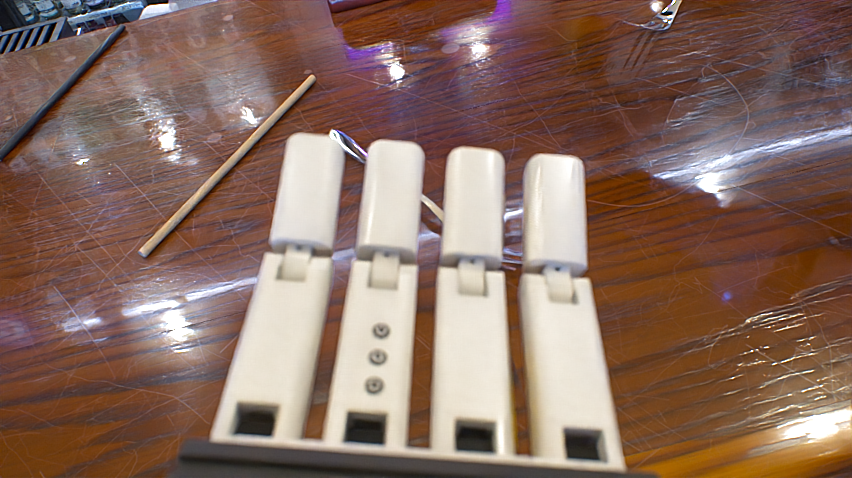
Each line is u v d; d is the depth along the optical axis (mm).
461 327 133
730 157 389
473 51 514
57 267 423
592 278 346
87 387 353
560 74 474
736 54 455
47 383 360
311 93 512
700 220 361
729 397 290
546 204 152
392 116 473
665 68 458
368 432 119
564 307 139
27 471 324
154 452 320
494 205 151
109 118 537
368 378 123
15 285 418
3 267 432
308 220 147
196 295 386
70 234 444
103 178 481
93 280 409
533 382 130
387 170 153
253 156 469
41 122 550
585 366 129
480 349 130
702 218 361
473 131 446
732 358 302
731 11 492
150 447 322
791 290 321
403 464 95
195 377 346
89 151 508
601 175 397
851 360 292
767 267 333
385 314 134
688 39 477
